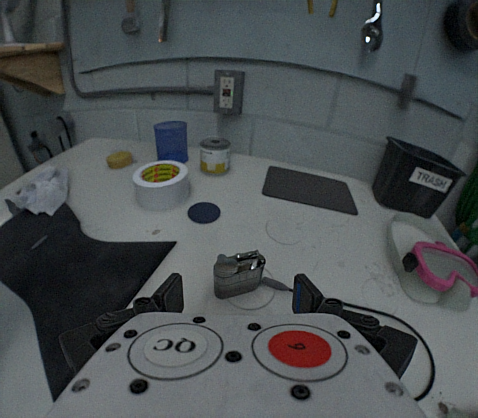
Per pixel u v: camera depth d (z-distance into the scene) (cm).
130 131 64.4
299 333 6.1
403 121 40.0
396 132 42.3
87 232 29.6
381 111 40.8
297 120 49.3
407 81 31.0
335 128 47.4
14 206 31.3
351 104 42.6
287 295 23.9
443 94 30.9
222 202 39.0
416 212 39.0
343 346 5.1
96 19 40.1
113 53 46.7
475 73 24.3
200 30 39.5
